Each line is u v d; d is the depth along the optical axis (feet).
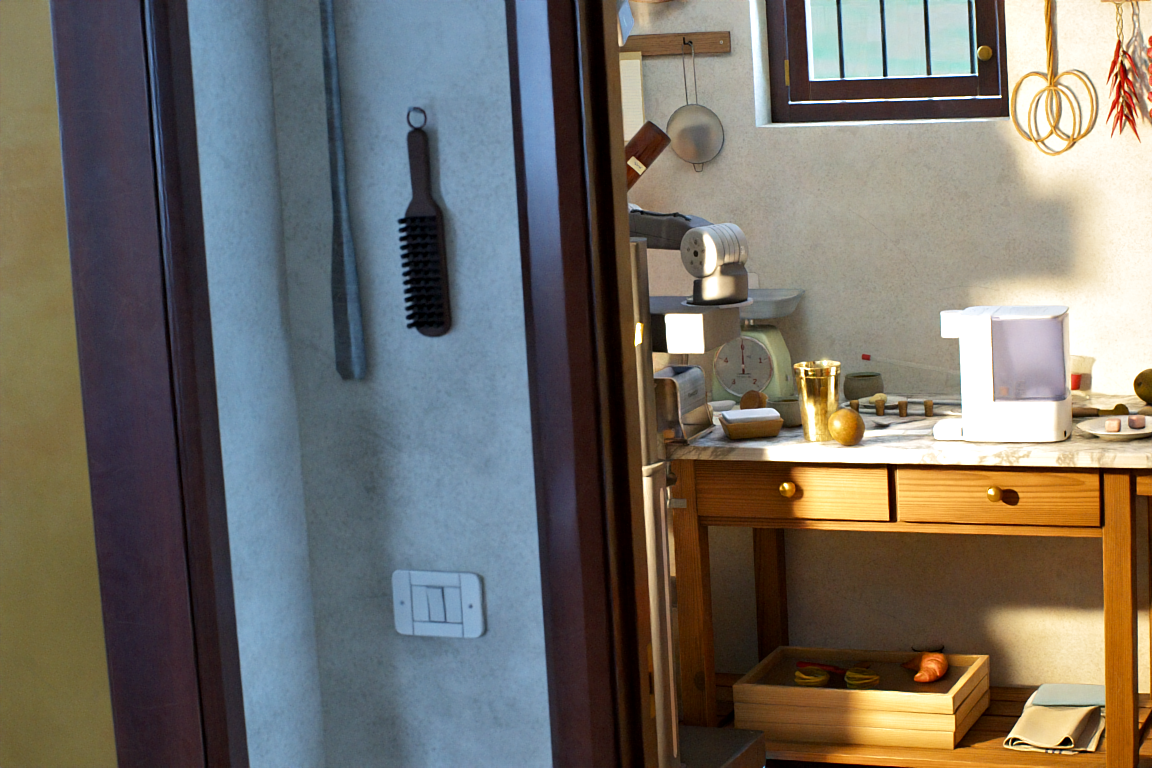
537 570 9.961
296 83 10.016
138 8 9.159
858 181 18.878
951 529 17.100
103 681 10.306
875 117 19.117
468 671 10.158
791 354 19.312
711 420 17.862
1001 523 16.898
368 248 10.013
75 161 9.373
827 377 17.160
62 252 10.032
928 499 17.067
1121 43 17.790
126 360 9.430
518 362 9.842
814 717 17.964
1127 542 16.606
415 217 9.811
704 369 19.608
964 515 16.987
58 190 9.991
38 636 10.398
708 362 19.586
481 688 10.148
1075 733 17.428
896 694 17.698
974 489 16.929
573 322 9.674
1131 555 16.616
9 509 10.346
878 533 19.280
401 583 10.168
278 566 10.128
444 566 10.120
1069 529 16.779
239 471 9.843
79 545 10.237
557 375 9.729
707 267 16.612
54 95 9.925
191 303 9.408
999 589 18.979
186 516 9.465
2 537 10.385
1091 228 18.253
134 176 9.283
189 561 9.494
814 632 19.618
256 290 9.955
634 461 9.950
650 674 10.245
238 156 9.815
